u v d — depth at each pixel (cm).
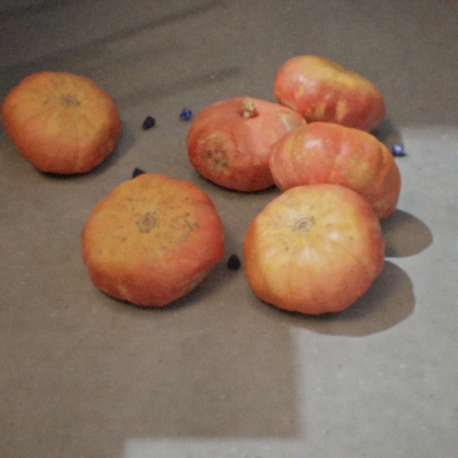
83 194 144.4
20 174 149.1
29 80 147.6
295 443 105.1
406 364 114.6
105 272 119.8
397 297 124.4
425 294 124.8
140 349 117.4
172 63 178.4
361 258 115.4
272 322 121.0
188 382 112.9
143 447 105.0
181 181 125.0
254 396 110.9
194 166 143.1
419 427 106.6
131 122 161.3
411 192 143.6
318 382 112.5
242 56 180.3
